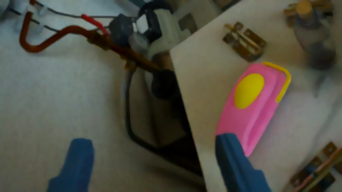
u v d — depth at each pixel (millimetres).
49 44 635
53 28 876
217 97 345
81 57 931
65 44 892
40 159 602
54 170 619
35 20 756
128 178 818
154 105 1107
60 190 100
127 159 861
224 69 351
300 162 249
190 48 404
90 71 935
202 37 395
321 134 243
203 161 329
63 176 108
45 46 637
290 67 289
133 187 813
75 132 744
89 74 922
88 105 844
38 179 567
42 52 782
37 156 599
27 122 623
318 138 244
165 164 1009
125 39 767
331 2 270
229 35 360
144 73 911
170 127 1014
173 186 974
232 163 120
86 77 902
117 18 791
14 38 705
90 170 132
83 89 861
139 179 854
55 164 631
